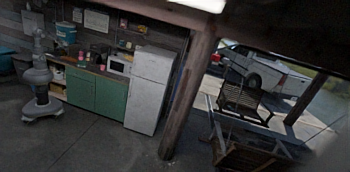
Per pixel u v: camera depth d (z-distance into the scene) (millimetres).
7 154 1529
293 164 1613
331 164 207
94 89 2226
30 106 1938
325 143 224
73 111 2407
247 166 1851
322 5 748
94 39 2536
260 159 1694
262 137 3134
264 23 1263
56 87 2533
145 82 1967
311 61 1213
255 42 1237
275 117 4257
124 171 1730
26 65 2473
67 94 2366
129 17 2294
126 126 2331
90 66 2250
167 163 1987
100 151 1885
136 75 1951
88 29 2485
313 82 3526
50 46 2749
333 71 1211
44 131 1916
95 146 1931
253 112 3366
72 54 2475
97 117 2436
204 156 2263
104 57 2399
